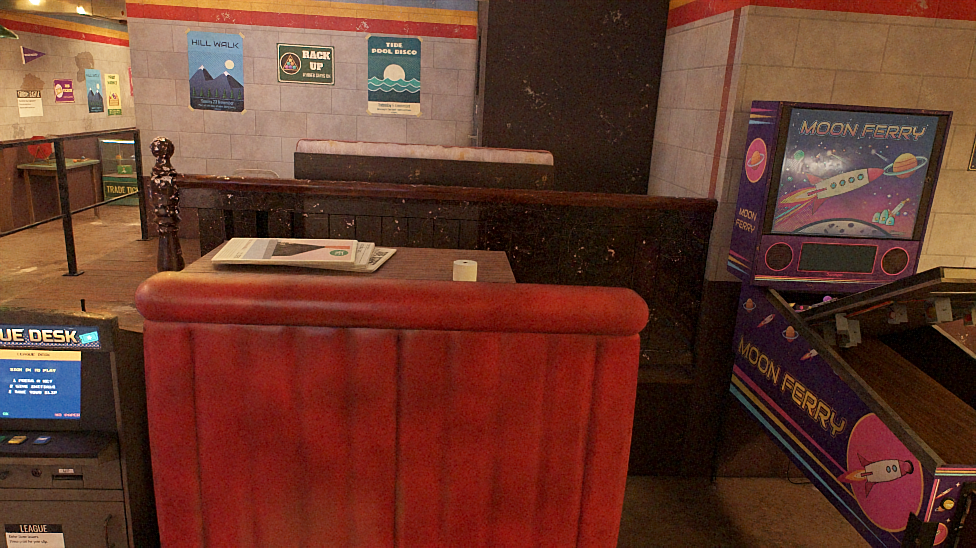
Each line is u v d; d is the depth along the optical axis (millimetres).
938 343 2535
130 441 1913
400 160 2996
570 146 3994
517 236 3047
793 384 2557
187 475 1766
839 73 2893
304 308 1642
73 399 1863
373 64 5261
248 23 5123
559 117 3944
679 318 3207
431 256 2303
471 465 1805
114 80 9831
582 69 3880
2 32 6205
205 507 1797
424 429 1767
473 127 5240
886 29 2856
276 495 1793
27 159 7854
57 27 8357
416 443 1775
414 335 1705
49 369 1850
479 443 1789
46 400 1854
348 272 2043
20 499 1900
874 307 2178
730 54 2960
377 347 1704
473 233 3029
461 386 1745
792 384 2564
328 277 1721
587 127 3970
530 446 1804
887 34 2862
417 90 5335
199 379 1698
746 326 2966
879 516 2038
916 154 2672
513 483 1830
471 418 1769
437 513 1846
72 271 4346
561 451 1817
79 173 8983
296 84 5264
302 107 5313
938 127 2649
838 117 2612
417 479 1804
